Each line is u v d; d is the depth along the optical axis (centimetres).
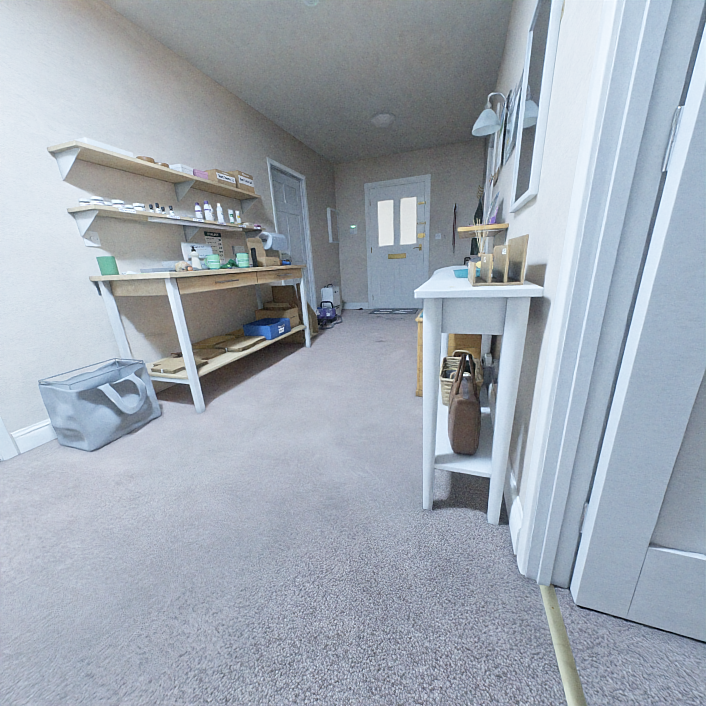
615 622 74.7
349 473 130.9
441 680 66.1
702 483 61.6
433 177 469.7
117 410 166.9
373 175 497.0
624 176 52.8
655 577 69.2
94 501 123.5
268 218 351.2
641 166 52.6
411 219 499.7
